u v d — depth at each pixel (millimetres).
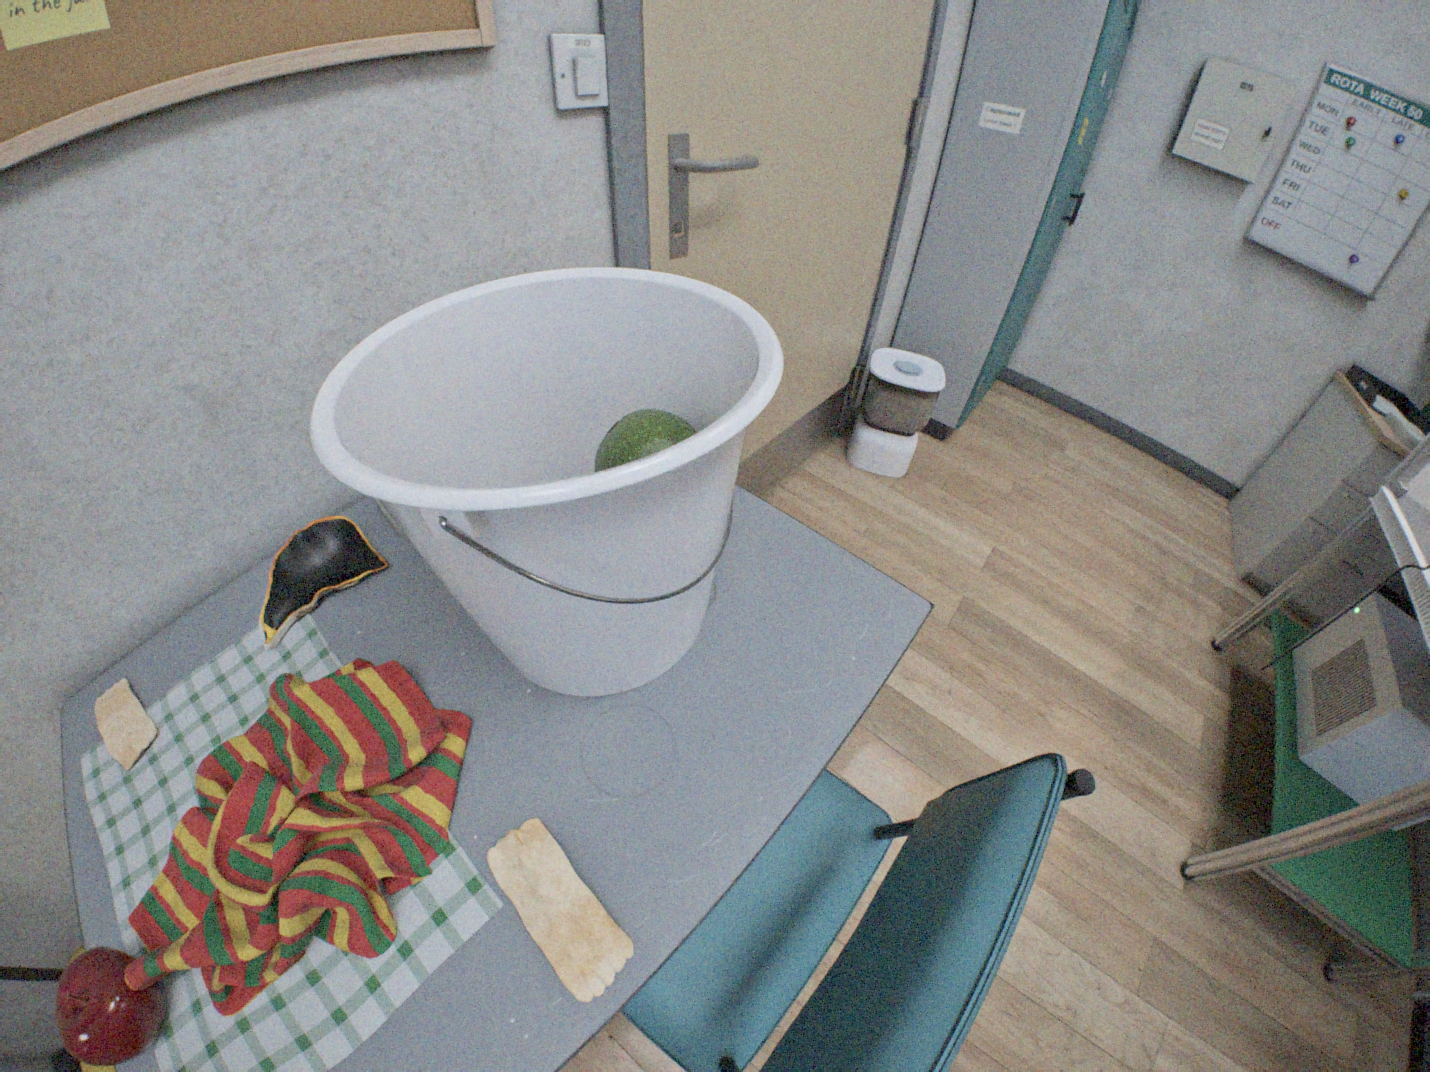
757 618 444
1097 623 1242
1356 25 503
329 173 352
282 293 381
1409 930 383
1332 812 595
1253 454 1471
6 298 202
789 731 371
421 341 318
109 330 278
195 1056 183
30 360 236
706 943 454
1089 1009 623
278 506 485
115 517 346
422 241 457
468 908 280
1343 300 964
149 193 252
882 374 1438
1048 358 1983
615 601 230
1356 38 525
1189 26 872
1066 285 1747
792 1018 690
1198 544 1452
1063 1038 598
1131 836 840
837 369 1500
